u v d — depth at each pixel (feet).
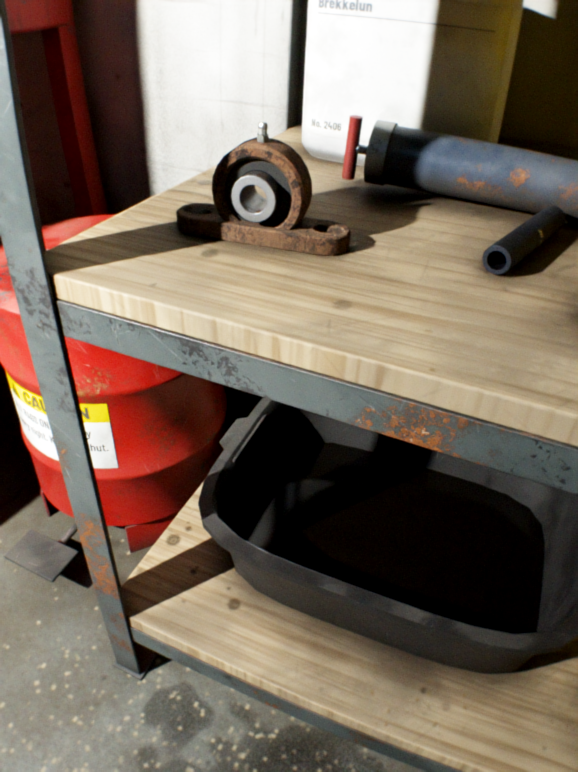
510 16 1.492
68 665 2.148
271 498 2.305
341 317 1.076
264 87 2.324
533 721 1.665
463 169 1.504
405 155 1.536
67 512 2.502
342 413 1.048
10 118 0.982
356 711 1.692
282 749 1.944
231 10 2.202
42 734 1.926
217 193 1.292
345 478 2.410
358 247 1.340
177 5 2.270
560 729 1.643
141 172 2.785
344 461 2.490
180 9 2.275
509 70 1.622
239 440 2.137
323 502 2.299
